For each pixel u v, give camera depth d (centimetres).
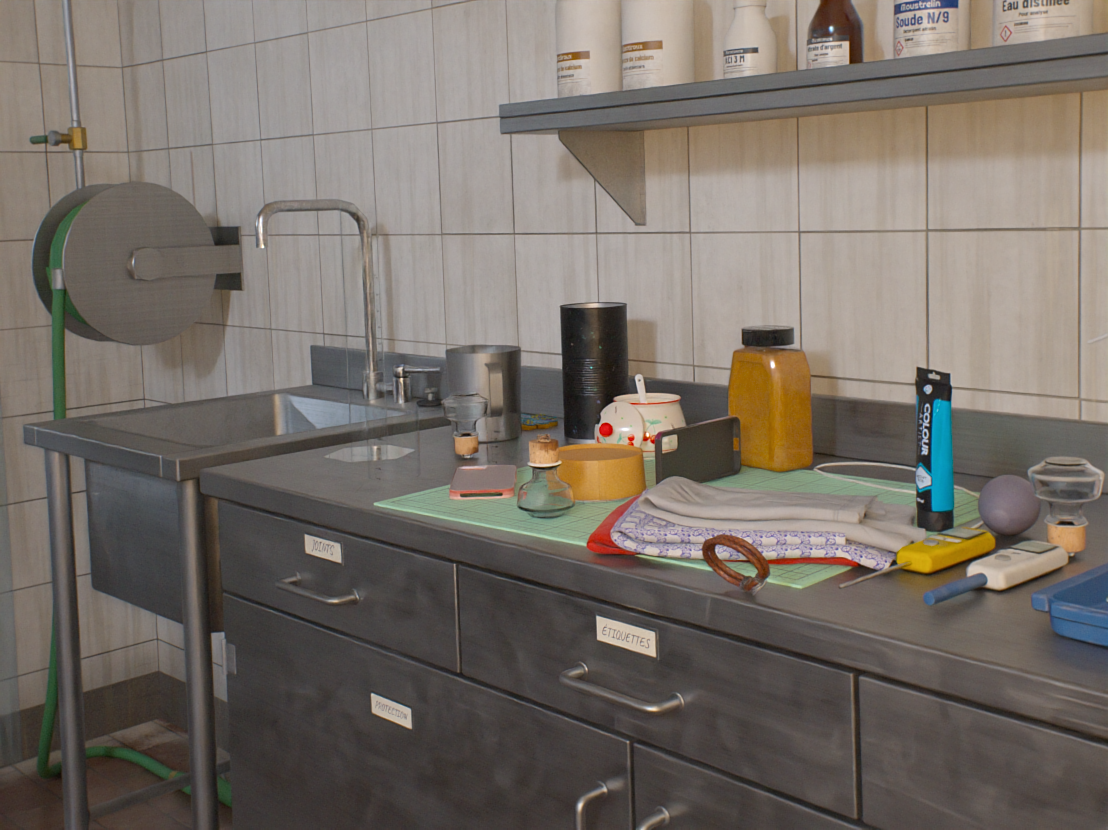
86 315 284.9
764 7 184.4
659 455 166.7
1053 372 168.9
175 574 222.3
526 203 235.8
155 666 351.3
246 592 192.6
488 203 243.1
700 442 173.2
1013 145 170.1
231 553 194.8
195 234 300.3
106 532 239.5
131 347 342.8
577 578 139.6
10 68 320.6
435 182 253.5
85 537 337.3
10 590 326.0
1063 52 143.9
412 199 259.0
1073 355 166.9
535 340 237.1
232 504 193.9
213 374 319.6
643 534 137.1
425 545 158.0
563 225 229.5
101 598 340.9
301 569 181.7
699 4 204.2
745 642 127.0
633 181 214.5
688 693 132.5
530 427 218.0
